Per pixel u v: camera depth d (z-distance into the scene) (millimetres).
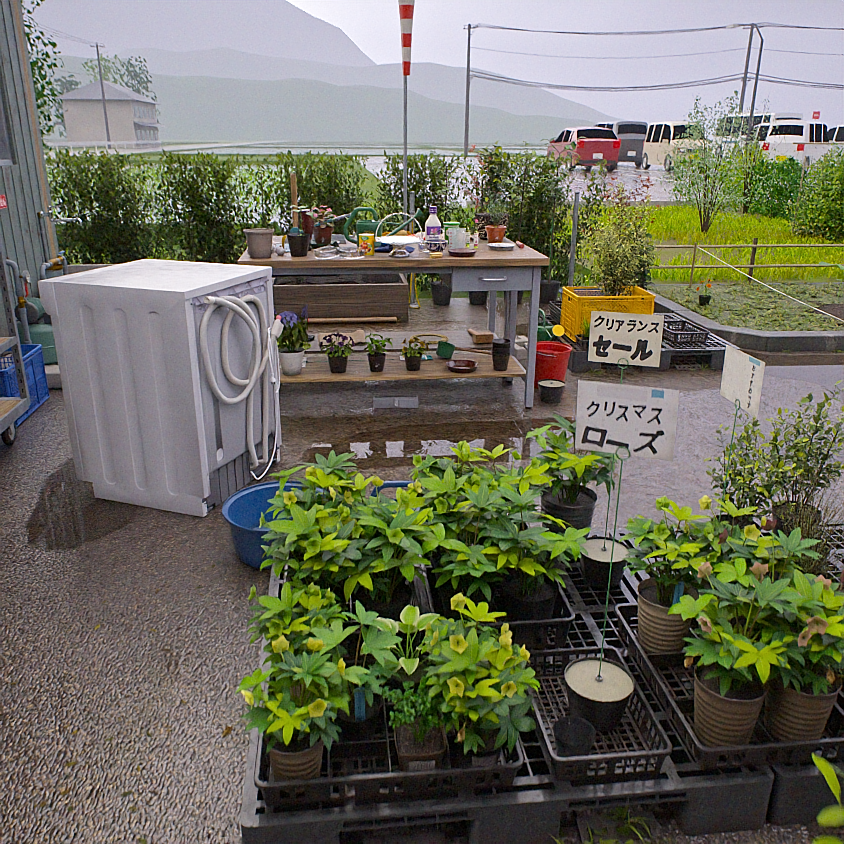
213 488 3051
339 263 3812
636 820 1614
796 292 6965
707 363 5022
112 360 2892
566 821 1651
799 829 1658
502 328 6037
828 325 5764
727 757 1665
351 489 2306
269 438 3416
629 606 2089
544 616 2022
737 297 6832
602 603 2252
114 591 2506
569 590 2285
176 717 1964
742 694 1636
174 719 1957
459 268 3929
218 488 3082
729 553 1960
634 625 2101
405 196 6711
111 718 1959
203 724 1941
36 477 3338
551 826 1583
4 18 4988
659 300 6559
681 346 5025
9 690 2055
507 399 4388
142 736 1901
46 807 1698
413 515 1926
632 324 2074
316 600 1770
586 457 2296
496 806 1547
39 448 3648
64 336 2931
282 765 1518
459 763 1643
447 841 1623
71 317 2890
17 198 5105
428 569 2289
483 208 7097
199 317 2794
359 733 1653
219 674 2123
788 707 1651
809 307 6387
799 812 1658
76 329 2900
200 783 1764
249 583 2557
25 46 5340
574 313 5050
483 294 6843
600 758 1573
